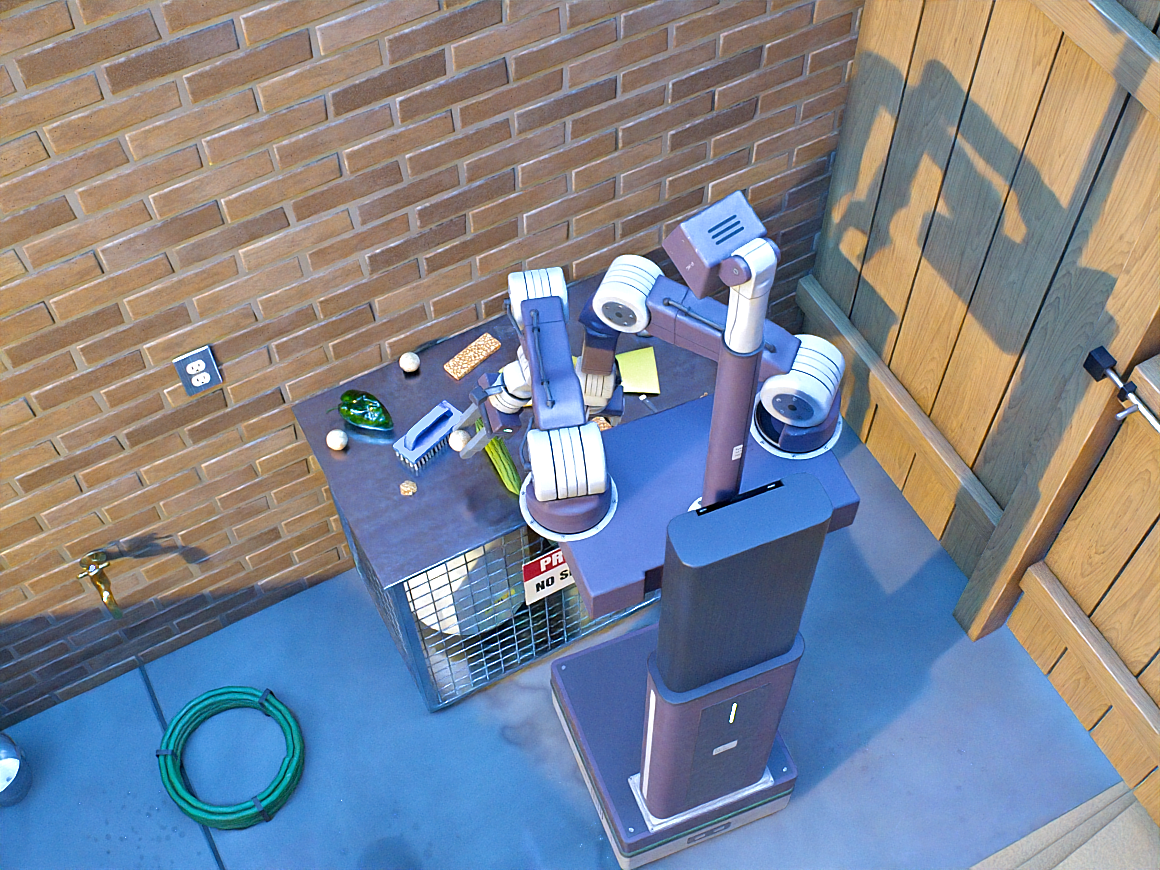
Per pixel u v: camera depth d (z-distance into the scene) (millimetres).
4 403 2305
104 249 2150
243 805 2915
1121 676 2705
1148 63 1917
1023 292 2521
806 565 1928
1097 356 2242
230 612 3195
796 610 2058
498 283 2727
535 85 2346
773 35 2543
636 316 1977
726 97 2620
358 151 2260
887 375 3125
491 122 2366
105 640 3023
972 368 2802
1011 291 2556
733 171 2824
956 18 2352
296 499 2970
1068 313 2422
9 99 1854
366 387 2718
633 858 2794
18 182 1966
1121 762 2891
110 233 2133
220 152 2115
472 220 2539
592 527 2003
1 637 2819
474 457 2622
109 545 2764
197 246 2249
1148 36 1927
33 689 3033
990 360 2725
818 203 3070
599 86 2425
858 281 3105
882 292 3017
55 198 2027
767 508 1838
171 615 3079
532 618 3180
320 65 2081
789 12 2514
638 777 2746
